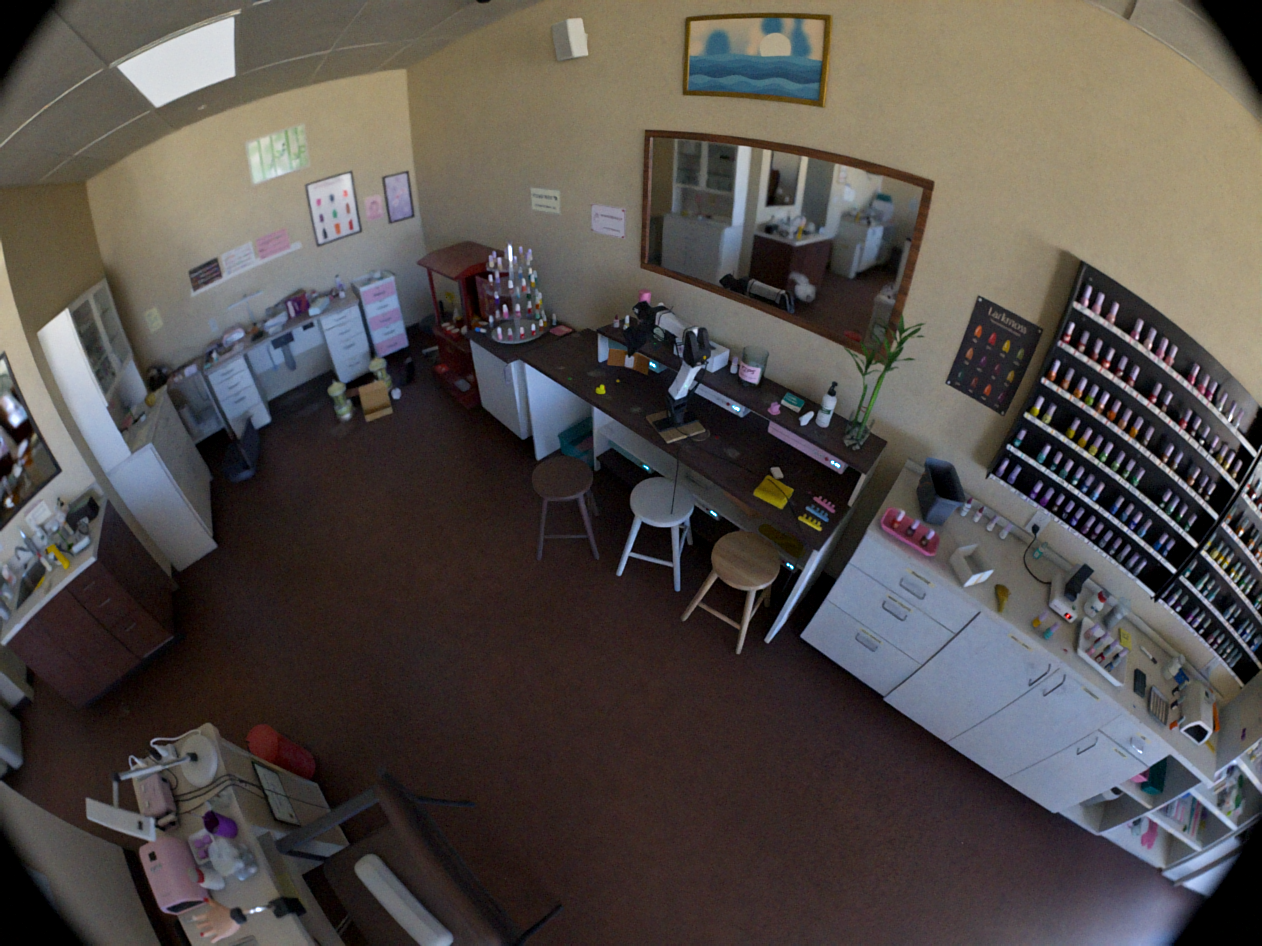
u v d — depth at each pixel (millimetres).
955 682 1243
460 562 2244
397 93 2828
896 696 1504
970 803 1179
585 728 1629
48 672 682
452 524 2439
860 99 1012
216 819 536
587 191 2097
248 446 2590
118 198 1417
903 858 1074
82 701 896
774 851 1206
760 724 1632
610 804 1385
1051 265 833
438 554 2274
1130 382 714
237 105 1822
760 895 1069
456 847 1189
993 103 711
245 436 2569
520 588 2145
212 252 2389
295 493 2550
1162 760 562
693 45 1266
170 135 1529
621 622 2023
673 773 1485
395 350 3900
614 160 1871
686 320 2064
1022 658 991
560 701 1716
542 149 2161
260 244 2697
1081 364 868
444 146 2861
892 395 1473
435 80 2523
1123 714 641
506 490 2658
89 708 963
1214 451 494
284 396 3475
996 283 1004
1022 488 1169
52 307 854
